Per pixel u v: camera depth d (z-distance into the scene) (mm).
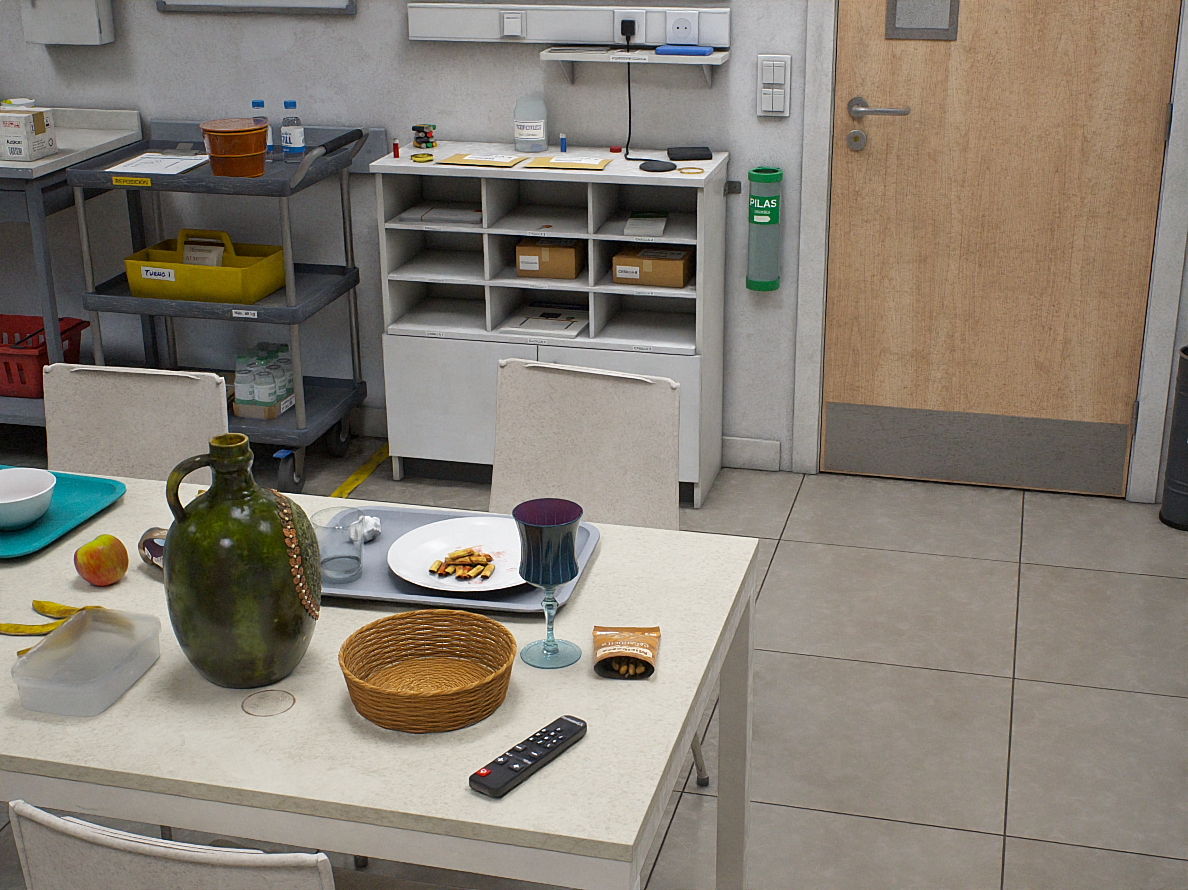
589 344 4312
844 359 4506
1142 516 4340
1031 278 4299
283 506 2008
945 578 4003
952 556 4123
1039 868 2906
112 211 4927
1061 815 3058
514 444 3078
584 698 2008
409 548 2376
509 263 4508
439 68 4510
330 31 4553
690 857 2947
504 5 4372
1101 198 4184
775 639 3718
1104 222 4202
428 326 4451
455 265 4499
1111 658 3619
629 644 2084
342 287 4573
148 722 1966
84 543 2452
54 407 3053
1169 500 4262
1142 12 4006
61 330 4909
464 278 4373
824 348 4529
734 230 4458
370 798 1809
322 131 4640
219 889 1624
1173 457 4224
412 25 4454
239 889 1619
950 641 3700
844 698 3468
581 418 3025
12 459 4811
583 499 3071
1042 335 4344
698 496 4408
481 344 4391
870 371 4499
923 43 4162
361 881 2165
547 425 3053
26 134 4330
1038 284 4300
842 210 4364
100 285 4537
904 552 4145
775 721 3383
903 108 4176
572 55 4274
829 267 4427
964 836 2998
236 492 1978
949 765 3221
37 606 2241
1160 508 4388
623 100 4411
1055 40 4079
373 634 2065
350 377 4918
